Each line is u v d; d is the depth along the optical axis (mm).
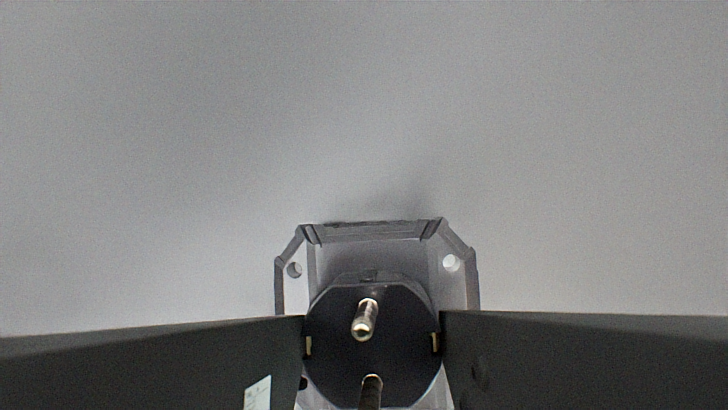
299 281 111
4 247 146
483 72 141
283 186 143
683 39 139
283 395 74
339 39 144
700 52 138
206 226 143
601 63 139
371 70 143
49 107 148
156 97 146
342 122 143
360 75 143
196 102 145
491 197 139
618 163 138
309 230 115
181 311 142
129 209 145
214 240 143
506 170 139
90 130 147
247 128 144
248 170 143
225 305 142
